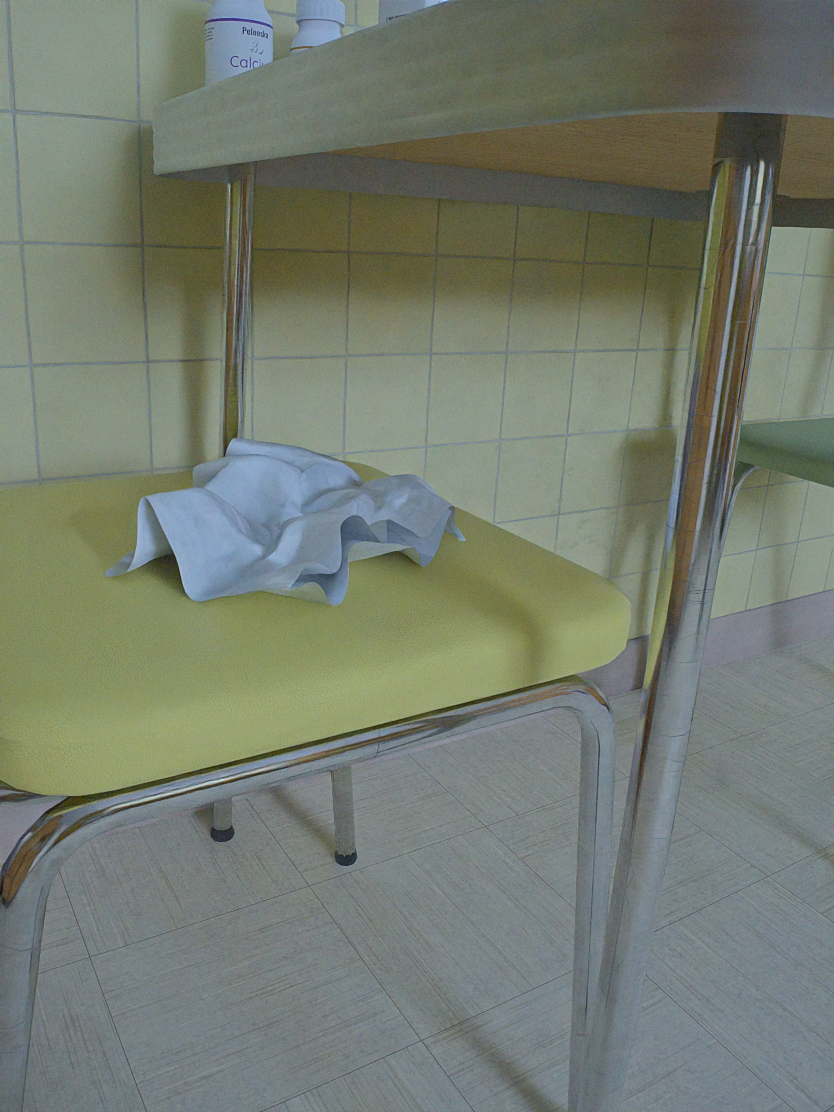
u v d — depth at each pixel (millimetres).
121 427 893
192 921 893
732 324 354
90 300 840
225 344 826
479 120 371
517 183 1014
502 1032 782
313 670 423
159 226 851
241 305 814
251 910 913
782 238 1295
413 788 1136
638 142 668
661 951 883
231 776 411
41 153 779
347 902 932
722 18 275
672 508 386
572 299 1132
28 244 797
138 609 465
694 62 282
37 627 441
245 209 786
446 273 1028
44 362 836
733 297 351
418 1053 757
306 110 506
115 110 799
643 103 297
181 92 822
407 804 1102
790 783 1182
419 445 1082
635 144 682
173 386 907
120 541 562
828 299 1391
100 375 866
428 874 981
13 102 755
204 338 908
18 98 756
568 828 1071
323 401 999
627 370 1217
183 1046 750
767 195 341
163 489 682
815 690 1444
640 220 1149
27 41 745
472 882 971
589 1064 473
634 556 1339
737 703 1391
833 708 1388
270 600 486
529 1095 722
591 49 313
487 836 1049
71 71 770
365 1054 753
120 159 814
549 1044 772
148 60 799
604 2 303
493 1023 791
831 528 1587
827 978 854
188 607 471
